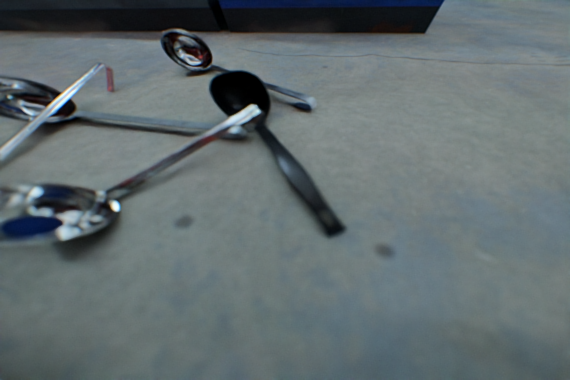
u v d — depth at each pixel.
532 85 0.321
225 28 0.612
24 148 0.250
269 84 0.298
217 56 0.450
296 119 0.276
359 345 0.118
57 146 0.251
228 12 0.525
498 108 0.280
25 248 0.163
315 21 0.522
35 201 0.159
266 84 0.299
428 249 0.154
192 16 0.551
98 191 0.185
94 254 0.158
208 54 0.382
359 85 0.338
